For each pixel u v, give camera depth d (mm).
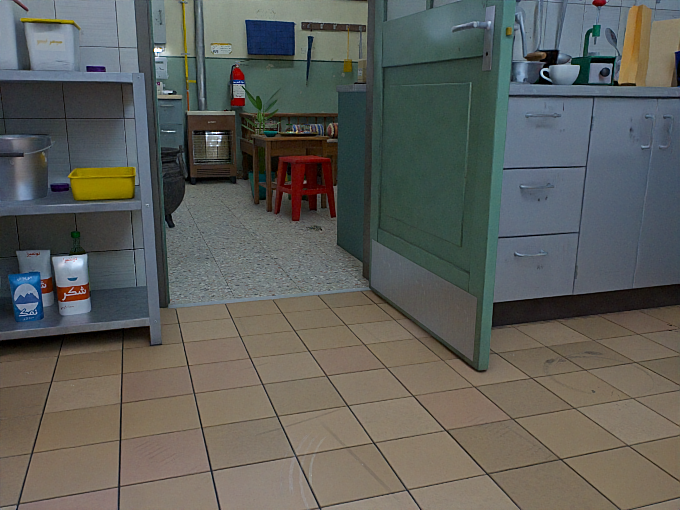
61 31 1870
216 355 2045
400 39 2267
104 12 2184
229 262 3201
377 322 2361
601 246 2304
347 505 1297
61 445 1509
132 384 1832
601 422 1641
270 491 1340
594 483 1379
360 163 3141
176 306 2515
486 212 1809
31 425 1599
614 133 2200
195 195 5377
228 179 6443
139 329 2267
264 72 6295
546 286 2269
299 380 1870
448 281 2058
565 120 2124
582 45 2818
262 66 6275
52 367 1942
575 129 2145
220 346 2119
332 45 6445
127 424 1609
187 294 2674
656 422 1644
